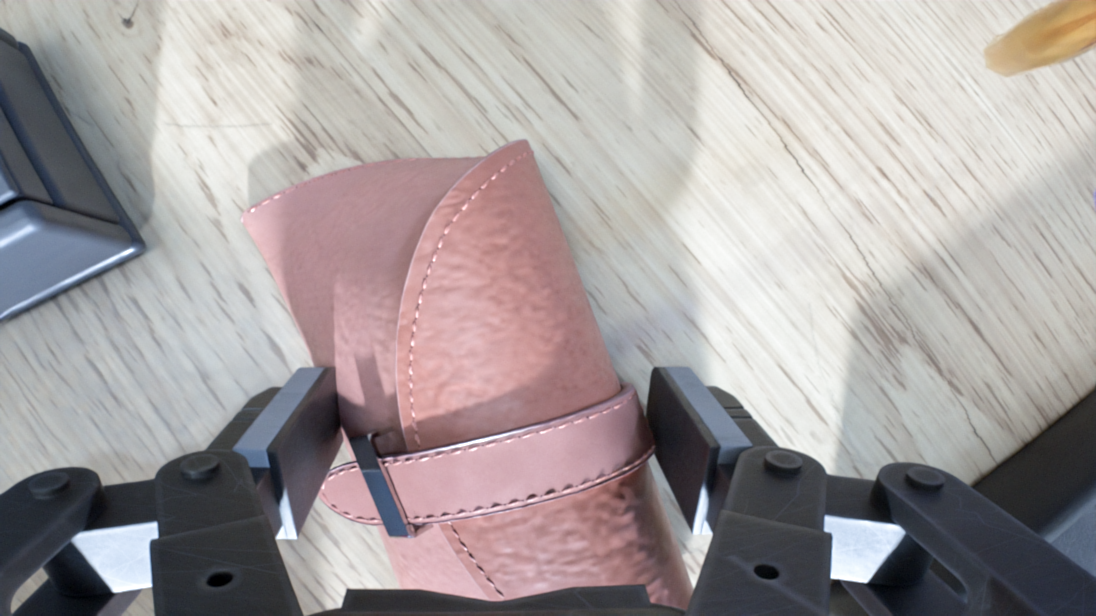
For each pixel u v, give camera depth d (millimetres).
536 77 148
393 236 119
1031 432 156
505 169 112
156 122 140
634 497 110
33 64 131
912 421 153
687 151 150
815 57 155
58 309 136
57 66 138
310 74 143
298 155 142
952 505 74
